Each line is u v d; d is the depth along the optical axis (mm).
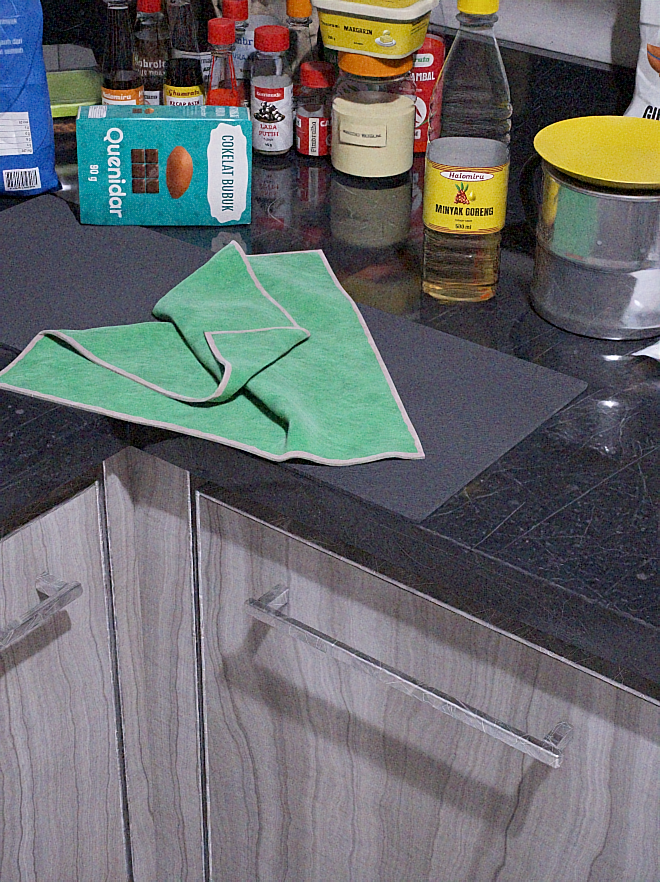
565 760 1040
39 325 1235
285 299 1265
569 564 971
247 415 1113
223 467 1103
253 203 1468
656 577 961
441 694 1045
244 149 1381
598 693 995
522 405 1137
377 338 1225
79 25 1757
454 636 1057
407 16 1412
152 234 1393
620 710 990
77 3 1744
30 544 1136
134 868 1406
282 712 1216
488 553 980
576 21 1490
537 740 1007
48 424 1109
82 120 1357
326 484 1044
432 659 1081
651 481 1056
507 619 1035
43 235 1387
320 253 1366
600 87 1479
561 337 1239
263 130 1549
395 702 1125
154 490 1200
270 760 1253
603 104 1484
